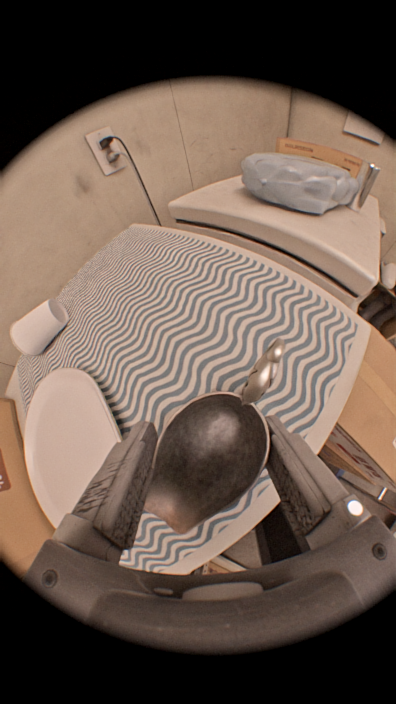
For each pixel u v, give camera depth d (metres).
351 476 0.699
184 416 0.102
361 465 0.299
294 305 0.154
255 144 0.293
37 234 0.151
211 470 0.106
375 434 0.233
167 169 0.253
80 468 0.124
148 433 0.085
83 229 0.237
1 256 0.106
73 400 0.148
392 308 0.646
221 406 0.113
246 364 0.143
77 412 0.143
